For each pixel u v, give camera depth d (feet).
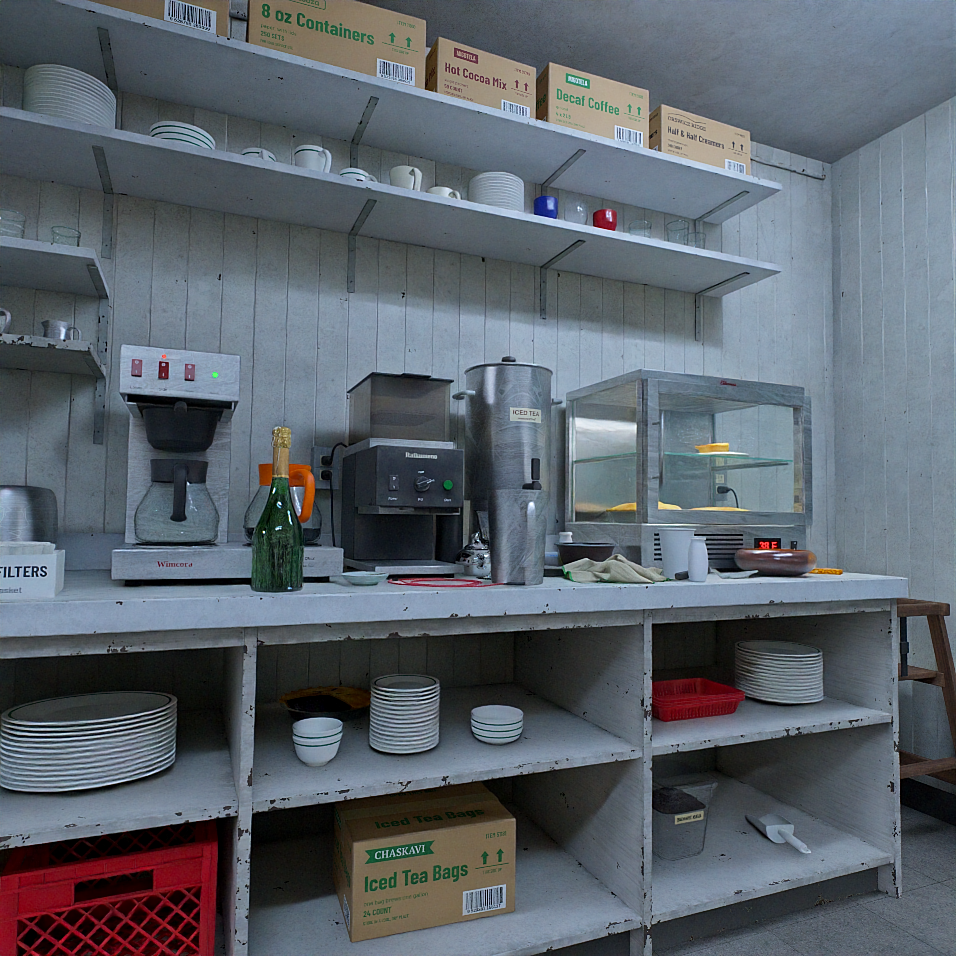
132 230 5.782
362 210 5.953
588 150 6.614
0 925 3.640
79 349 4.750
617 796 5.219
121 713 4.258
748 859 5.765
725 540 6.206
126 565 4.196
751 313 8.371
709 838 6.138
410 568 5.053
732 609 5.312
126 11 4.955
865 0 6.187
